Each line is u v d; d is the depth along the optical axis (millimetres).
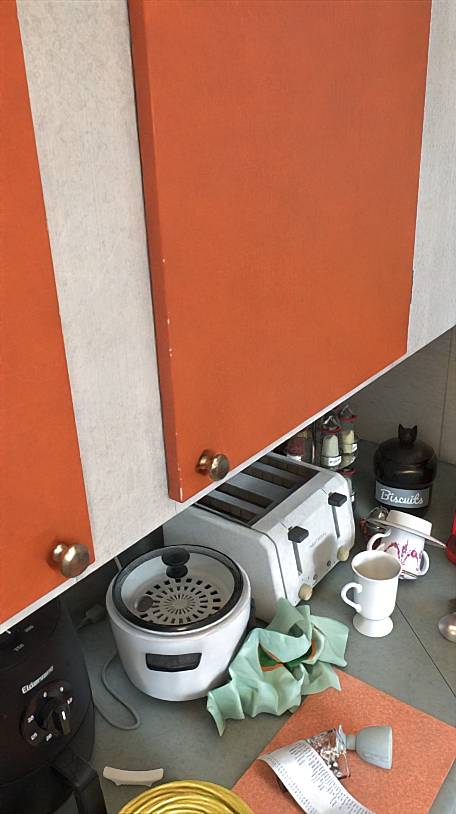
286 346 744
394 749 892
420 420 1463
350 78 727
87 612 1150
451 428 1423
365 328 897
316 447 1415
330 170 736
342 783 849
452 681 1000
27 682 729
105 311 542
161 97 514
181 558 965
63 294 504
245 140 607
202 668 931
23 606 516
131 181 533
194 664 893
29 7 430
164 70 510
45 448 499
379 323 930
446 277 1158
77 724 805
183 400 618
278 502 1144
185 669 891
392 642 1079
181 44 518
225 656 947
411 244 958
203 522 1121
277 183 661
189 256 581
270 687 961
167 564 959
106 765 890
